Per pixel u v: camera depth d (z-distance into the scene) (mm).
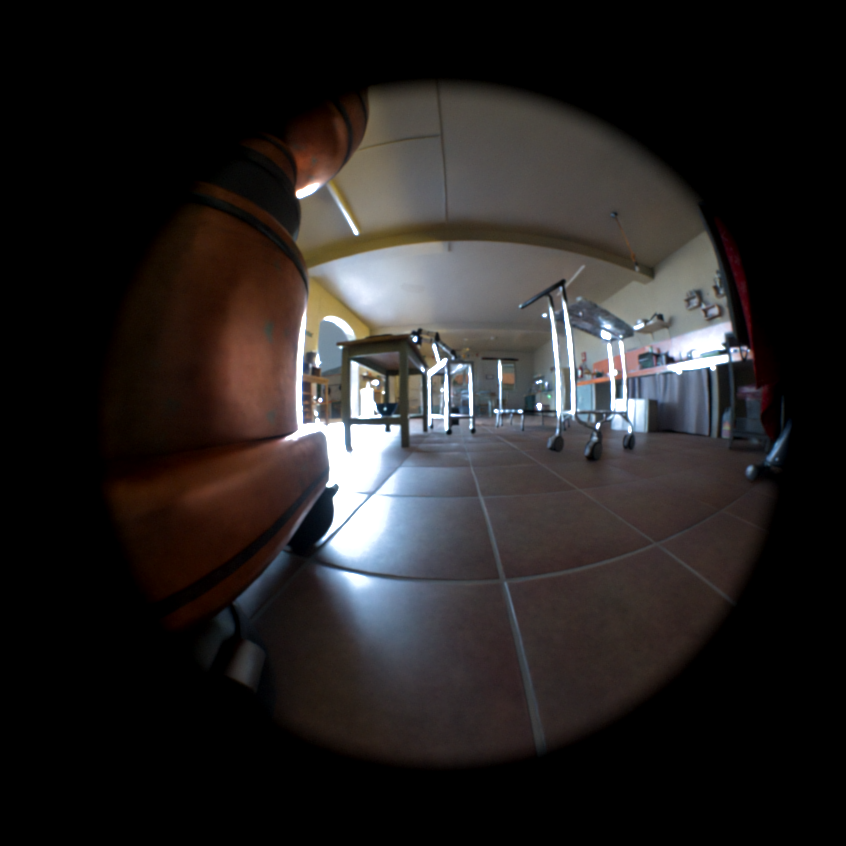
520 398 9024
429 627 195
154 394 54
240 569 73
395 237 2275
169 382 64
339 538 396
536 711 65
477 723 64
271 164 77
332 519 371
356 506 566
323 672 107
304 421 2922
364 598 239
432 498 638
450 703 89
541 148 738
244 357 123
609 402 3648
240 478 94
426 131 695
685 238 924
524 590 249
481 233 2183
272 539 112
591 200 1202
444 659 146
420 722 67
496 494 650
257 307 126
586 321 1015
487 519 494
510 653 145
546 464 963
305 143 119
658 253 1509
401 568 318
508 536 408
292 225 176
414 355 1854
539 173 1065
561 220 1703
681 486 438
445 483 775
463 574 302
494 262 2944
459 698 95
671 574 165
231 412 115
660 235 1171
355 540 396
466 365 2381
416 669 132
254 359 135
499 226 2061
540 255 2337
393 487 735
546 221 1796
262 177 80
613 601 175
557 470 848
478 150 906
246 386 129
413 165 1110
